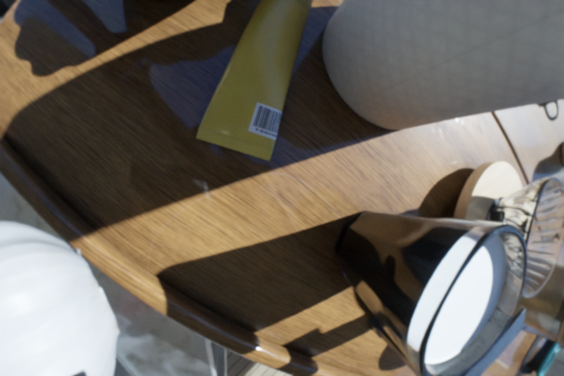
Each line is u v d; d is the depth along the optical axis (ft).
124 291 0.900
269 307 0.575
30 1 0.372
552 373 1.942
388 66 0.362
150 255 0.511
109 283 0.883
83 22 0.424
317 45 0.545
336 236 0.592
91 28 0.432
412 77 0.338
